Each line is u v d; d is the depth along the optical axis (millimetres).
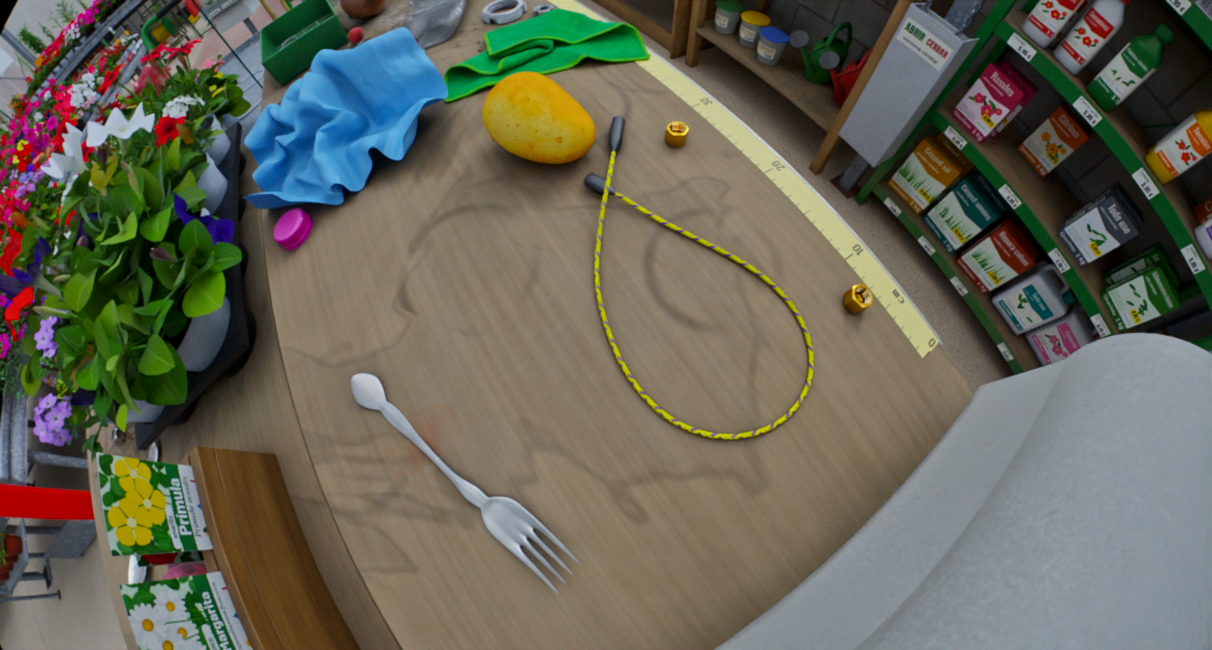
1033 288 881
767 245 272
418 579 196
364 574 194
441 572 199
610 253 267
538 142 253
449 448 224
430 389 235
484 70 326
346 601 234
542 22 341
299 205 286
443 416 230
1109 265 710
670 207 281
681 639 190
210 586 143
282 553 214
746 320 253
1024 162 811
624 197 273
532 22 346
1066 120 636
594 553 207
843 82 1149
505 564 203
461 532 208
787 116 1487
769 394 238
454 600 194
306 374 235
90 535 697
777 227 278
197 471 178
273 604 176
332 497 209
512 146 259
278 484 253
